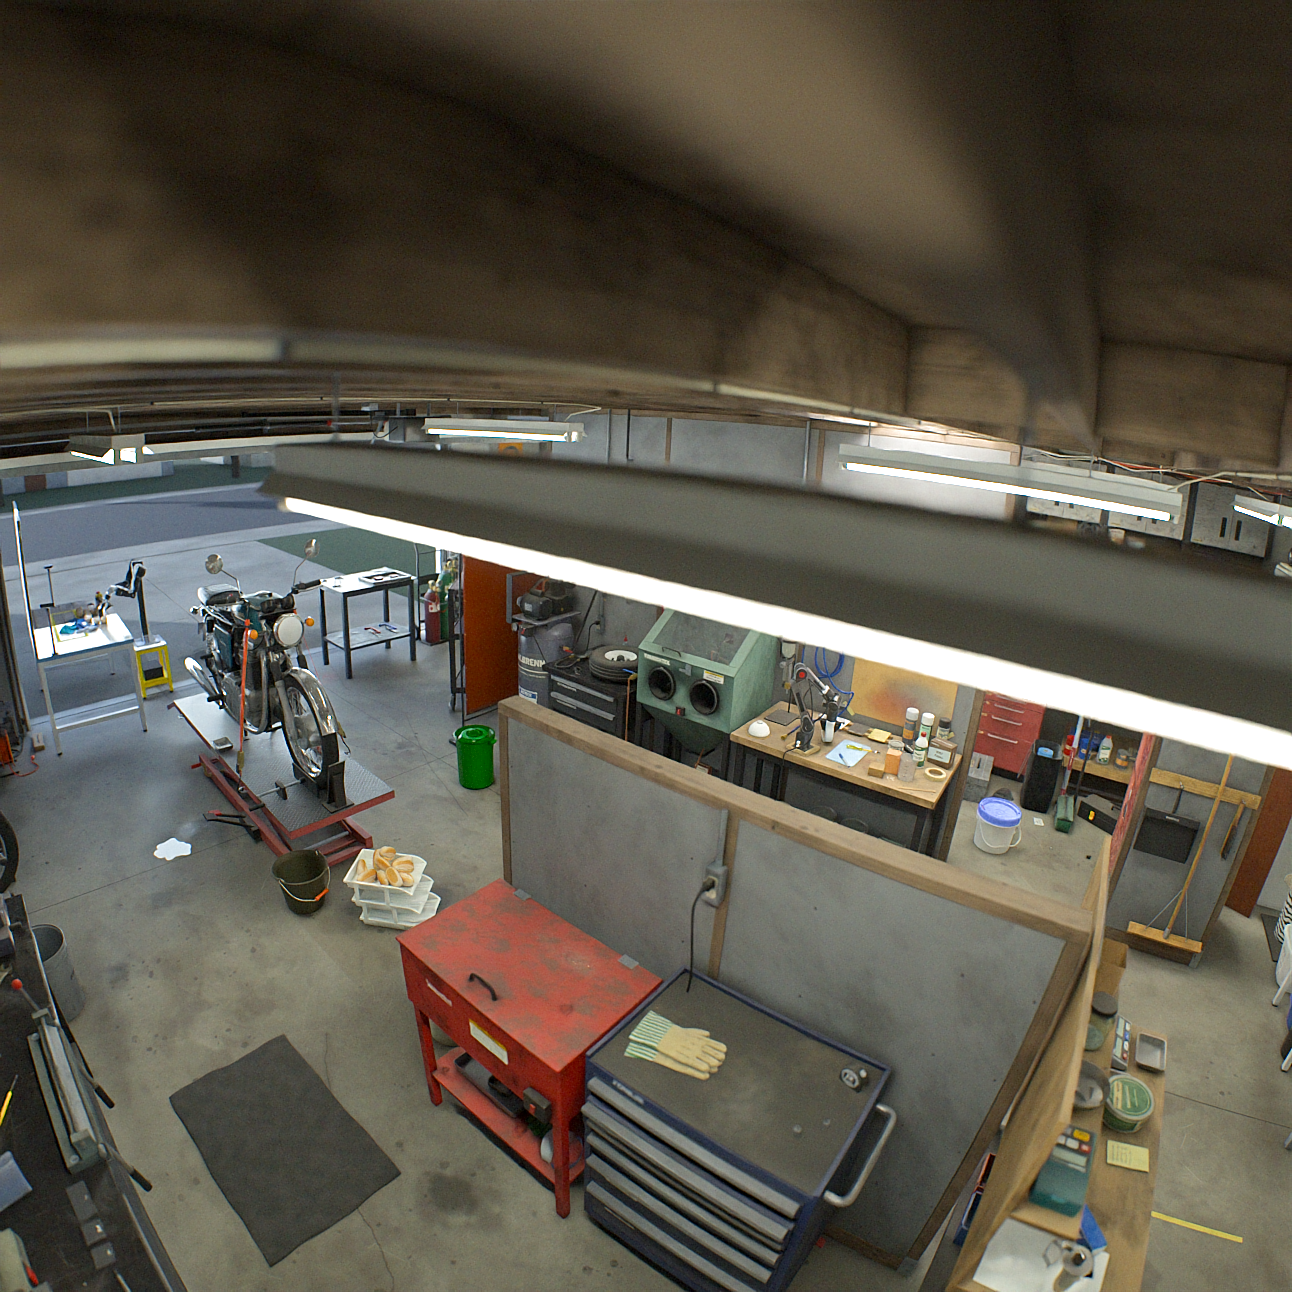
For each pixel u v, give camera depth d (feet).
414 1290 5.095
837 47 0.225
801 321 3.060
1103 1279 2.993
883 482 11.806
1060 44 0.894
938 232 0.454
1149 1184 3.637
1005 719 16.469
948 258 0.520
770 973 5.912
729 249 2.486
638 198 2.030
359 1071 7.876
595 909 7.292
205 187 1.054
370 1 0.955
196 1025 7.966
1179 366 3.250
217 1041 7.799
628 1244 5.917
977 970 4.626
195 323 1.116
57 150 0.811
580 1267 5.608
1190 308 2.362
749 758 14.583
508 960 6.697
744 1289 4.579
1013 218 0.525
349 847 12.879
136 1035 7.466
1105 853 5.213
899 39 0.254
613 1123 5.076
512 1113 6.813
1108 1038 4.206
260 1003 8.674
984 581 1.145
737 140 0.338
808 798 13.806
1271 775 8.349
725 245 2.460
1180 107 0.949
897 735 12.375
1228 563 1.030
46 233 0.844
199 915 10.209
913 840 10.419
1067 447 9.787
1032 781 15.013
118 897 10.115
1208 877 9.156
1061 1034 3.945
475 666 17.220
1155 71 0.866
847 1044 5.478
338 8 0.962
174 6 0.834
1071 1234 2.737
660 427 14.638
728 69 0.256
